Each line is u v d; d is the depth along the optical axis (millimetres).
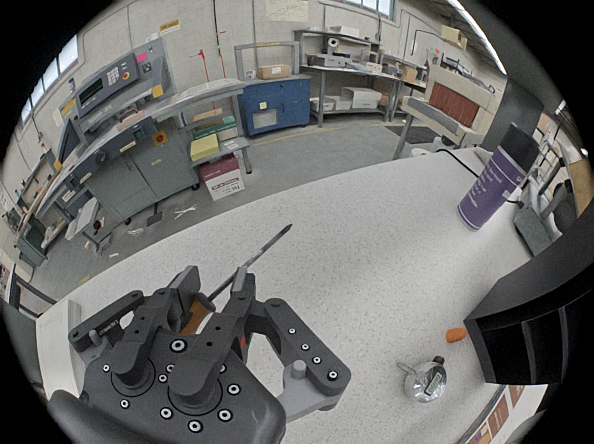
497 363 103
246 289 110
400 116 2933
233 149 1215
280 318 80
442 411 96
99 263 1142
